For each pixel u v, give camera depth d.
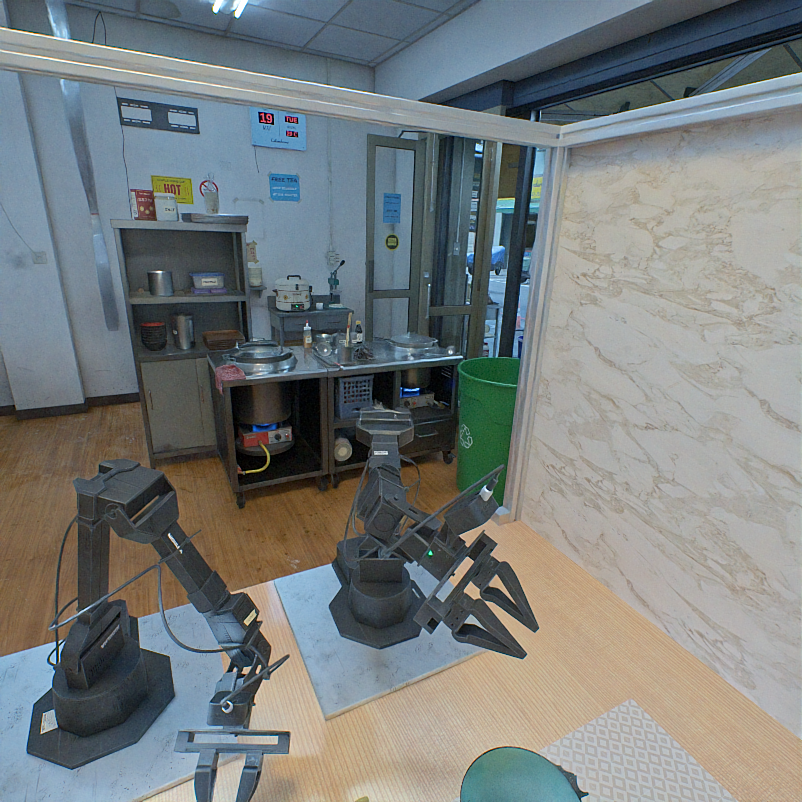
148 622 0.988
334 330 5.014
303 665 0.919
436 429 3.251
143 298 2.797
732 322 0.832
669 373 0.946
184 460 3.318
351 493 2.986
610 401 1.078
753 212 0.784
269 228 4.414
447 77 3.462
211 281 3.016
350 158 4.548
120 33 3.535
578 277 1.114
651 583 1.043
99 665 0.775
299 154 4.336
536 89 3.132
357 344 3.350
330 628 0.990
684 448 0.938
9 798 0.684
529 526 1.381
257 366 2.641
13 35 0.636
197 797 0.627
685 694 0.892
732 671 0.909
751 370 0.815
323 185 4.513
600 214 1.041
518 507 1.392
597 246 1.058
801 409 0.759
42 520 2.607
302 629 0.985
